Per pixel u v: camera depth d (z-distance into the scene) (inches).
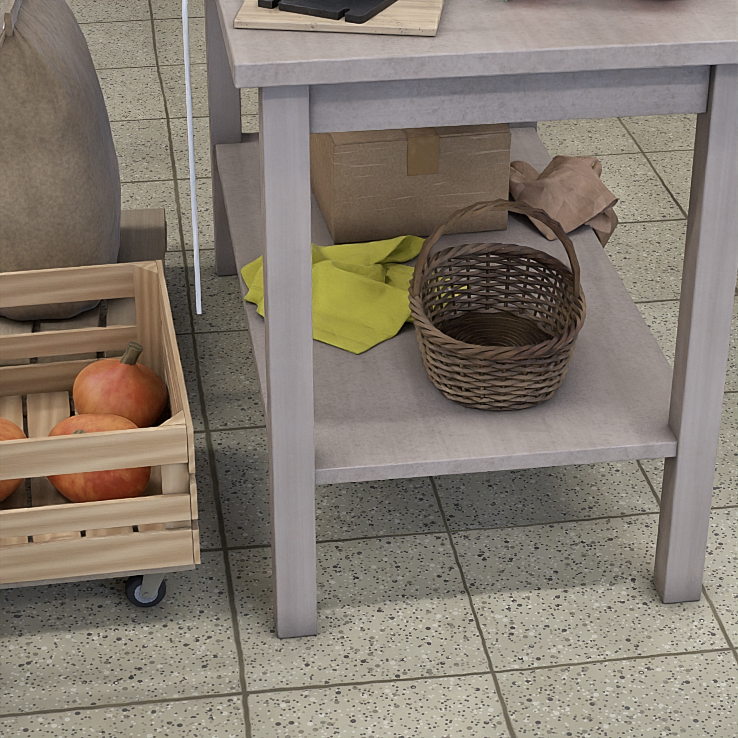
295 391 84.11
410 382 93.60
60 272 99.57
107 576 90.09
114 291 100.71
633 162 140.86
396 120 78.90
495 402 90.80
